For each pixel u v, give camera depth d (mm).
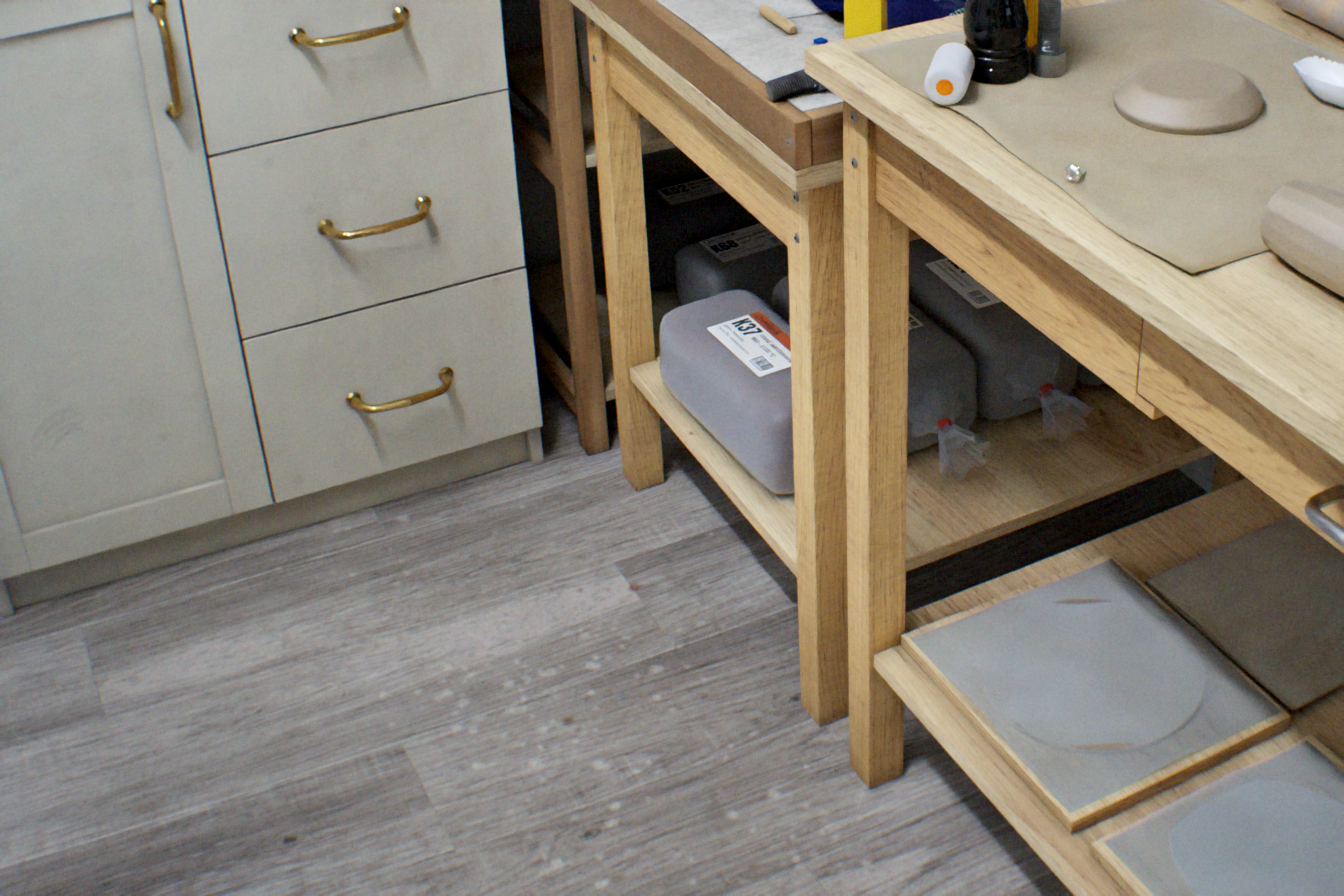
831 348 1791
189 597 2186
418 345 2278
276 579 2226
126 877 1758
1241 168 1361
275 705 2014
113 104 1956
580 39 2451
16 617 2132
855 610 1829
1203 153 1383
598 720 2012
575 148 2286
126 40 1936
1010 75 1499
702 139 1926
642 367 2327
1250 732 1692
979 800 1902
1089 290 1321
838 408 1827
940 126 1431
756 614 2186
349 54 2078
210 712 1998
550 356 2569
